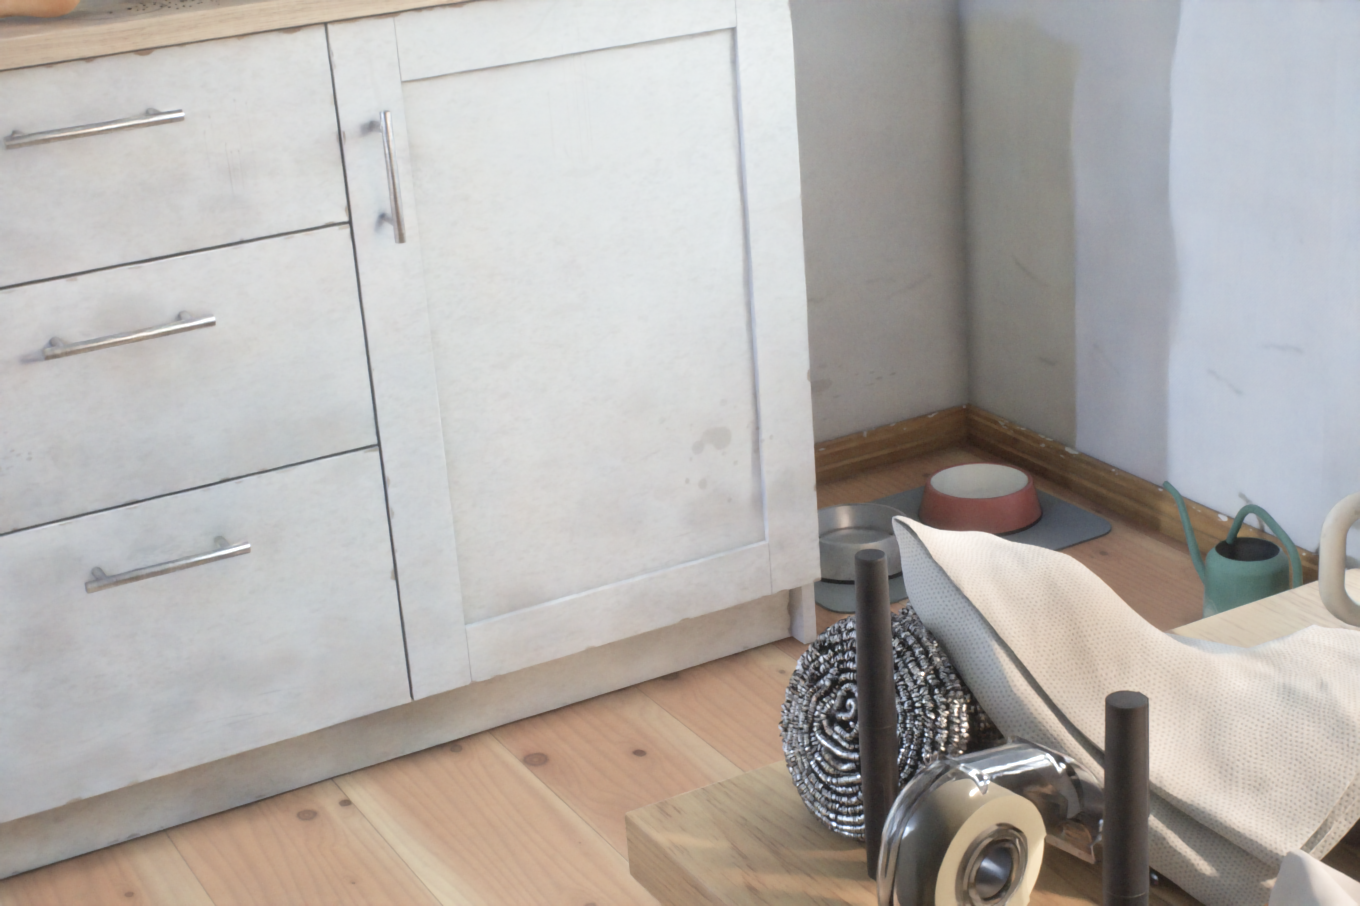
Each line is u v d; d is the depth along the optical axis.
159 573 2.190
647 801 2.366
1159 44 2.749
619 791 2.391
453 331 2.330
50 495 2.158
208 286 2.176
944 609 0.844
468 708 2.523
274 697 2.341
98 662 2.232
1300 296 2.631
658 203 2.408
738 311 2.499
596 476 2.469
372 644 2.381
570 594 2.497
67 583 2.192
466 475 2.387
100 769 2.267
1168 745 0.807
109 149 2.090
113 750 2.268
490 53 2.252
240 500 2.258
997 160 3.109
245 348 2.213
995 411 3.260
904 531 0.853
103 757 2.264
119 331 2.145
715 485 2.552
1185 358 2.846
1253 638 0.990
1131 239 2.887
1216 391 2.808
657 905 2.171
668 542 2.542
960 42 3.121
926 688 0.822
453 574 2.405
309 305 2.234
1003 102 3.064
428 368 2.319
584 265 2.385
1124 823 0.670
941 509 2.987
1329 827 0.781
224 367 2.208
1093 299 2.989
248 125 2.149
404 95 2.228
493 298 2.342
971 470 3.091
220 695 2.309
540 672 2.557
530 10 2.261
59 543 2.176
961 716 0.825
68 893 2.269
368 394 2.294
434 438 2.346
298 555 2.307
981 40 3.076
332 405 2.278
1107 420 3.024
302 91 2.166
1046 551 0.877
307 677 2.354
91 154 2.083
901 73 3.090
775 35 2.411
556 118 2.318
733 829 0.863
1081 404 3.068
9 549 2.153
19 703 2.203
